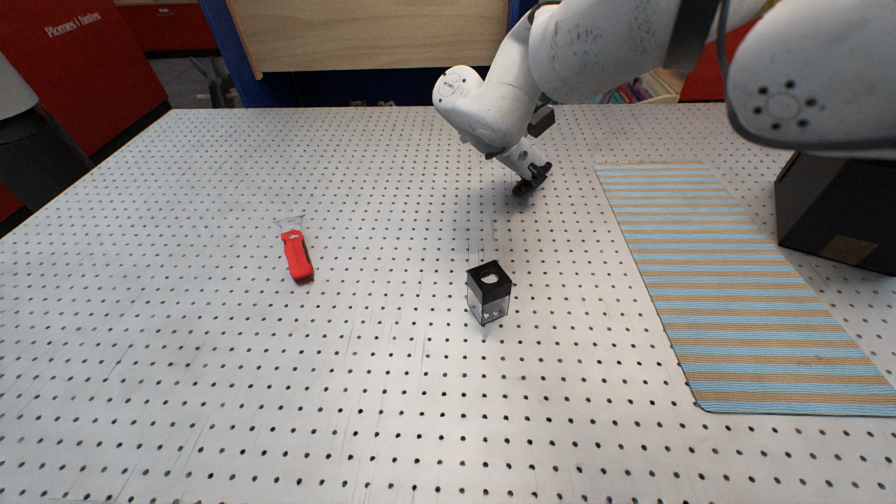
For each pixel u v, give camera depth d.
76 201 0.780
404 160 0.847
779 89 0.156
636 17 0.225
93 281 0.615
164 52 3.883
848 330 0.499
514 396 0.452
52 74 2.117
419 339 0.514
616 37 0.245
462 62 1.183
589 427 0.424
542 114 0.608
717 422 0.423
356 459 0.409
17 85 1.129
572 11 0.273
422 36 1.133
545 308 0.543
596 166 0.793
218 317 0.553
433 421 0.435
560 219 0.681
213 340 0.525
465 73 0.493
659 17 0.217
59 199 0.788
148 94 2.765
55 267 0.642
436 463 0.404
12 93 1.113
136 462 0.416
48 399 0.472
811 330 0.497
